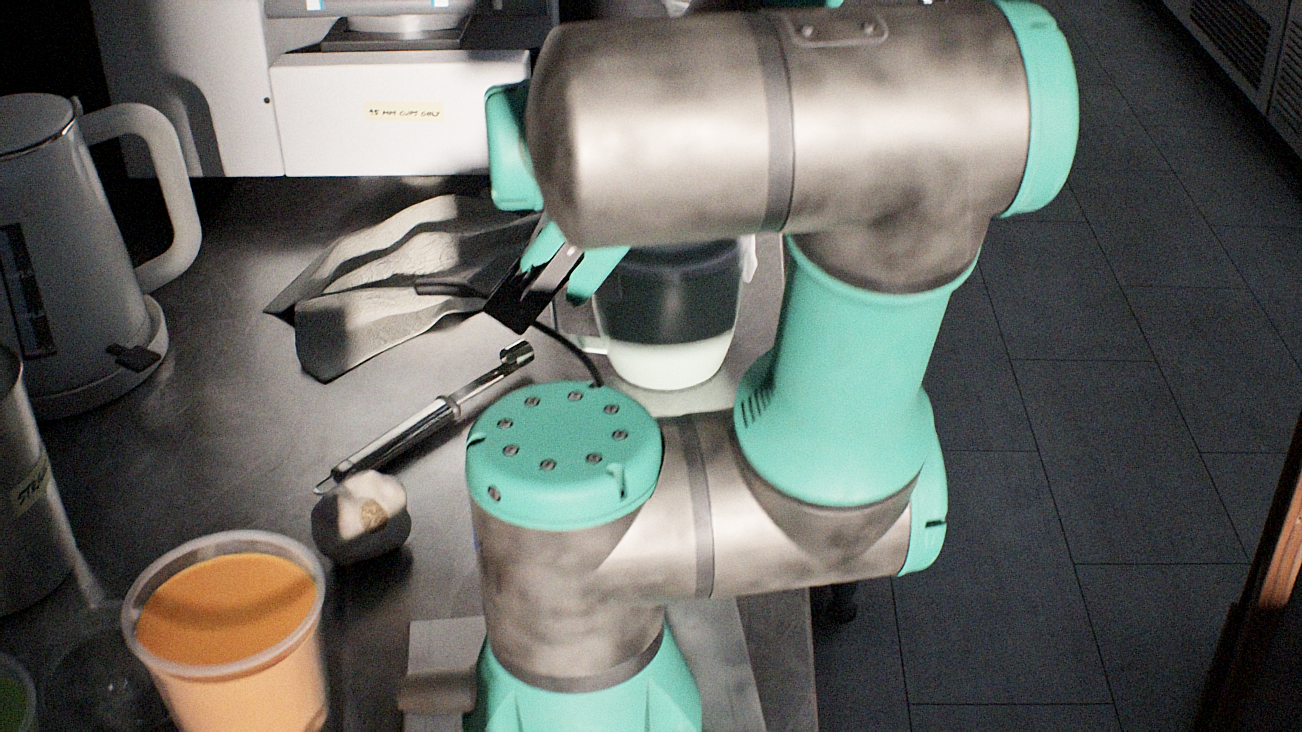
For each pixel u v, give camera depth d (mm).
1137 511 2208
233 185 1337
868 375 512
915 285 463
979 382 2543
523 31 1389
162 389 1026
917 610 2027
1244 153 3435
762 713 741
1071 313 2752
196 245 1065
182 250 1061
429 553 860
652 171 402
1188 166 3363
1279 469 2292
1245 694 1341
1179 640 1950
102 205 991
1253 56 3435
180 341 1085
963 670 1918
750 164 406
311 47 1313
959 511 2222
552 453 580
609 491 566
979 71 411
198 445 963
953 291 2834
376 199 1299
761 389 573
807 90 403
